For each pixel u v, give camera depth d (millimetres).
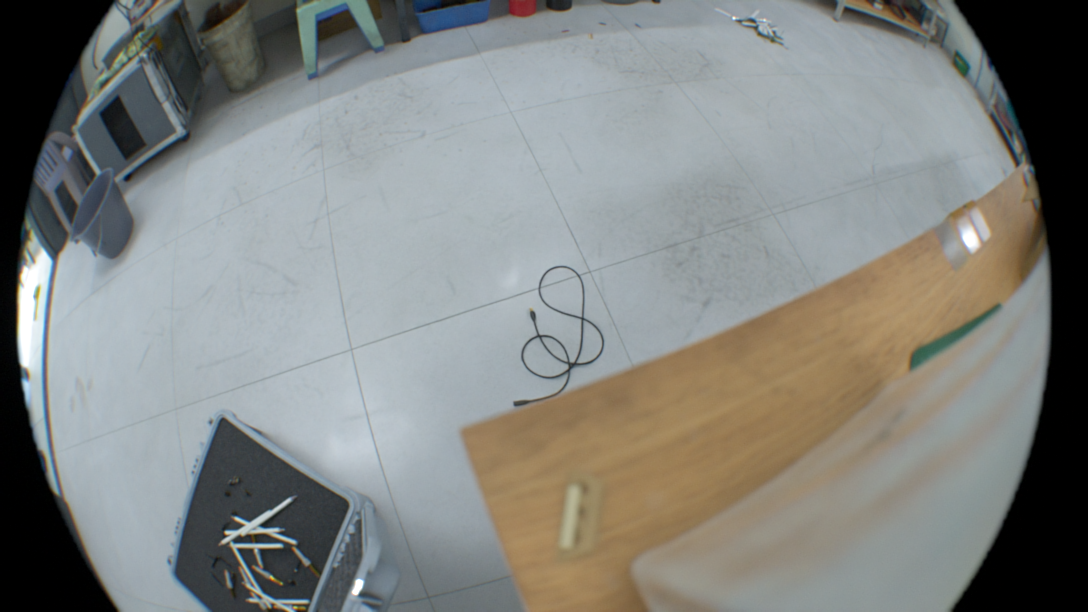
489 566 891
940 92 1866
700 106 1457
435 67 1523
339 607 419
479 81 1483
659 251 1209
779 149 1392
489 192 1279
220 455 816
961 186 1444
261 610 674
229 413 851
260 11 1603
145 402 994
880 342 252
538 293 1155
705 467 224
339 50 1607
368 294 1150
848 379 242
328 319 1120
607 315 1133
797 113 1487
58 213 1025
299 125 1416
